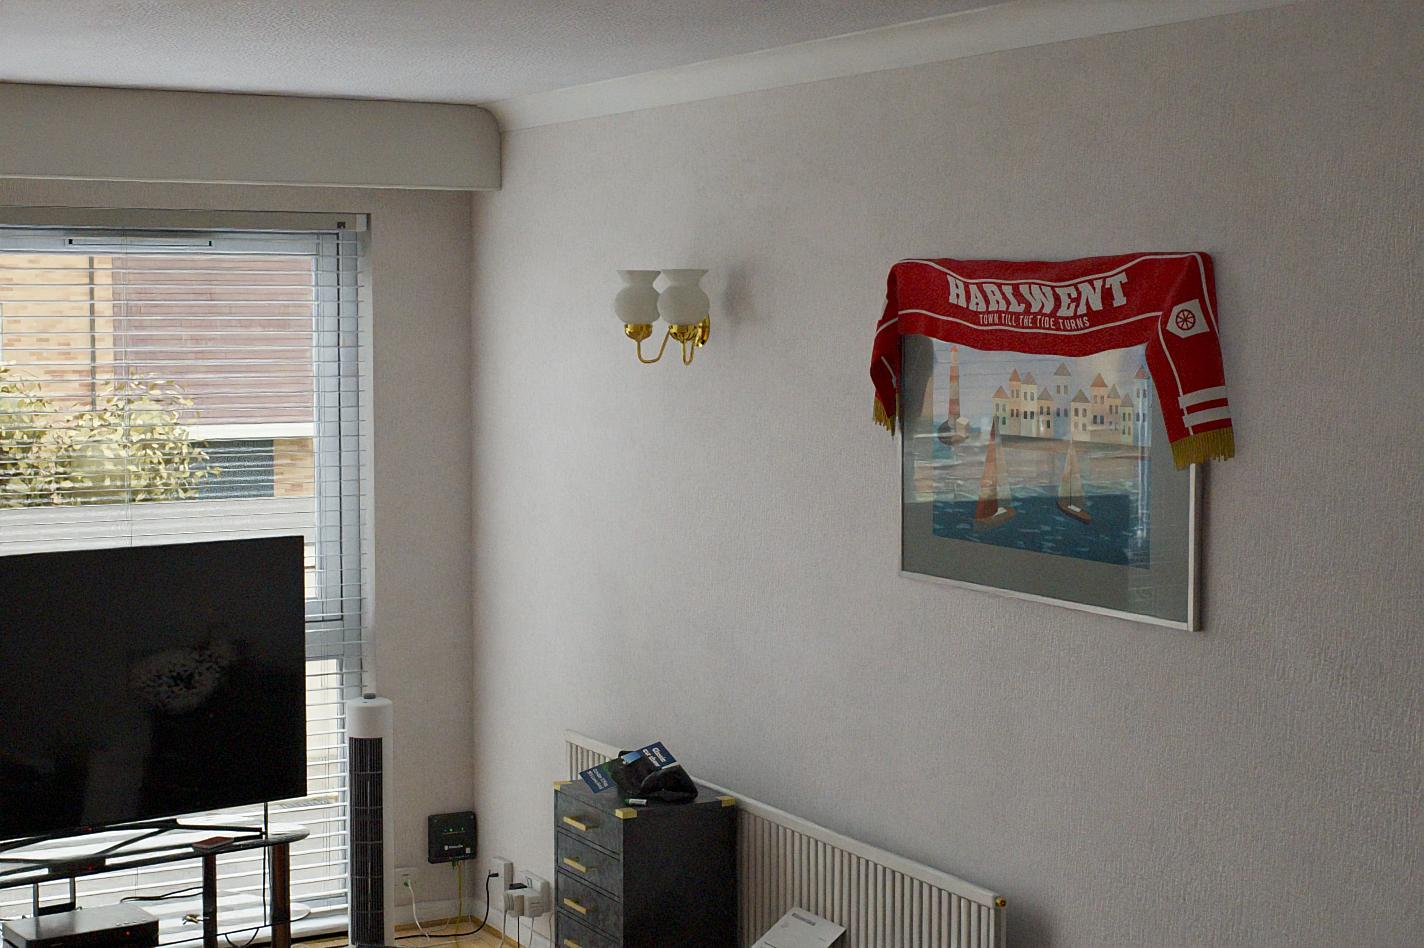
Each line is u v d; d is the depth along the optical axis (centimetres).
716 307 533.8
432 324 657.6
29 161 576.4
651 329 545.4
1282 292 368.3
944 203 450.8
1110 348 403.1
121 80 566.7
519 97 609.9
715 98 530.7
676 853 505.3
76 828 552.4
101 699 554.3
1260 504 374.6
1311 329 362.9
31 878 526.3
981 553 441.4
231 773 577.0
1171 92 390.3
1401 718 348.8
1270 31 368.6
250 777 580.4
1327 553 361.5
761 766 522.8
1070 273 409.7
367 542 658.6
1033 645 430.3
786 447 507.9
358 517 663.0
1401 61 344.2
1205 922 390.1
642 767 518.1
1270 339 371.1
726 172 527.4
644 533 570.4
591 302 592.4
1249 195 374.3
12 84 573.1
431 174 629.9
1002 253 434.5
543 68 536.5
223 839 561.2
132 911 559.6
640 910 501.8
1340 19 354.9
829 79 486.7
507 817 652.5
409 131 625.9
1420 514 344.0
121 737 558.1
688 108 542.4
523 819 642.6
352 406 648.2
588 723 602.9
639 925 501.9
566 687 614.2
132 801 560.8
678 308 520.1
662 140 554.6
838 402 488.1
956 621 452.2
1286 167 366.5
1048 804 427.9
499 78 560.5
